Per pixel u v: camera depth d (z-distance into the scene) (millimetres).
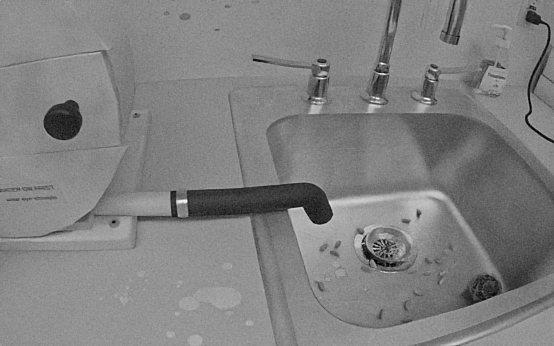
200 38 575
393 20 493
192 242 347
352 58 650
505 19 617
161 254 332
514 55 687
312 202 378
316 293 520
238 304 296
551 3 588
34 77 194
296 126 553
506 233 533
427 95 598
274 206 364
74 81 204
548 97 683
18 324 245
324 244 589
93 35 186
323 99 569
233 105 549
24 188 255
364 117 564
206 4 534
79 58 194
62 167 249
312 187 379
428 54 664
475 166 617
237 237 356
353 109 567
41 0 161
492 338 264
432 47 653
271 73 647
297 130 559
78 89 209
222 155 458
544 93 694
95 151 246
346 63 656
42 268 300
